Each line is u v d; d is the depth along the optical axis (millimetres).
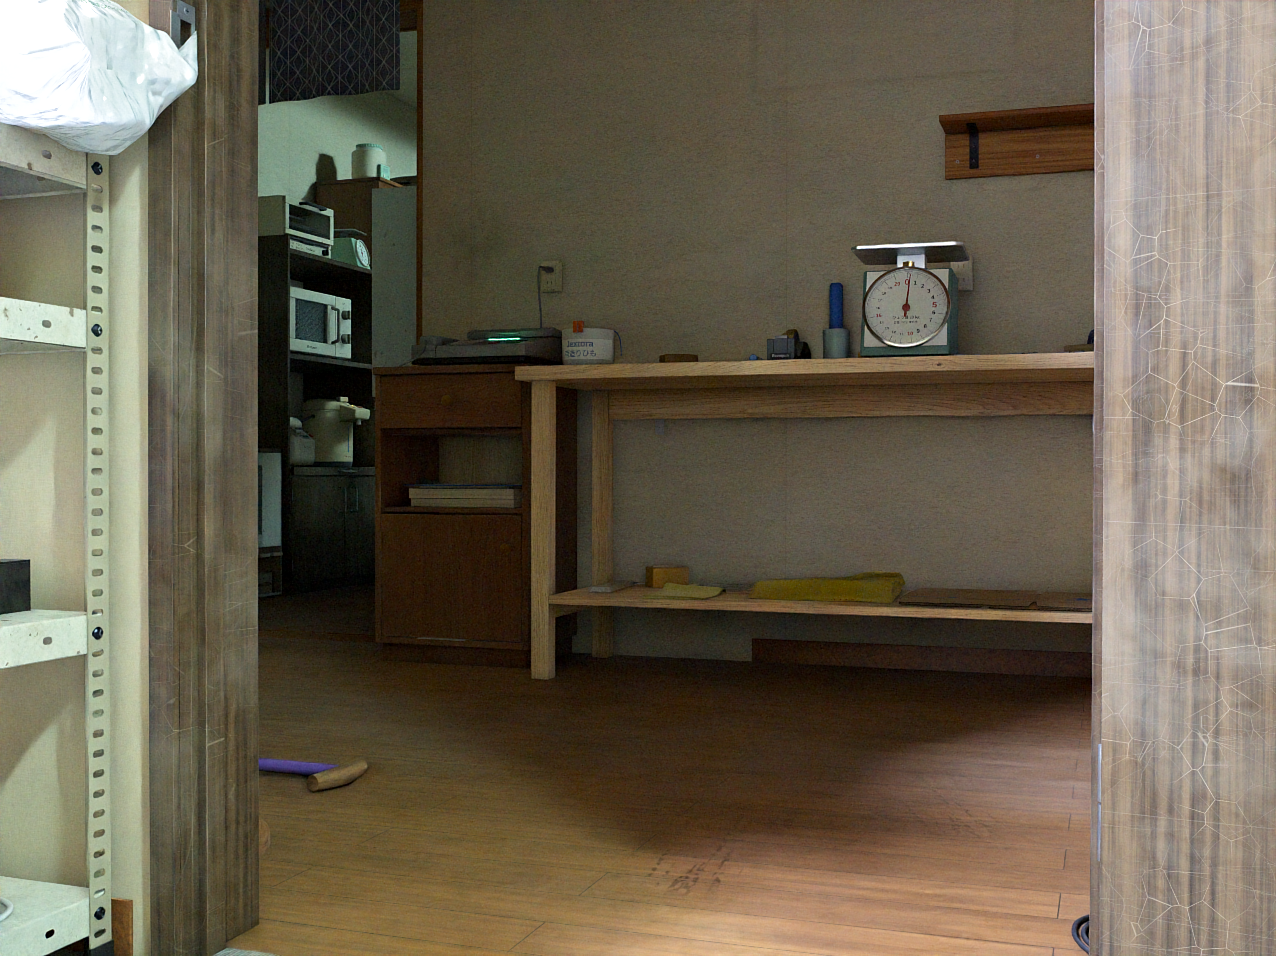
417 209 3964
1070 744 2541
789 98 3599
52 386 1444
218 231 1429
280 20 4025
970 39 3444
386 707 2928
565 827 1948
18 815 1465
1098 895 1127
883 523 3530
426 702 2993
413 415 3584
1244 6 990
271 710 2886
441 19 3933
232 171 1470
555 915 1562
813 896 1633
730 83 3652
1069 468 3377
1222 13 997
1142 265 1024
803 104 3587
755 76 3629
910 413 3438
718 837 1897
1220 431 1001
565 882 1688
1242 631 995
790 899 1622
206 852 1417
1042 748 2505
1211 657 1005
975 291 3447
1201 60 1004
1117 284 1033
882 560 3531
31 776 1459
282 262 5454
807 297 3589
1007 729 2690
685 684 3254
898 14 3503
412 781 2233
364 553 5985
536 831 1926
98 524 1388
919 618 3502
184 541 1398
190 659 1408
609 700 3026
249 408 1502
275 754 2441
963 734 2639
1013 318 3417
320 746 2513
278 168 6168
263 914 1561
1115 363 1034
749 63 3634
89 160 1371
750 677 3365
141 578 1408
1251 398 991
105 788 1399
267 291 5478
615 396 3698
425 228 3957
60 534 1442
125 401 1412
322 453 5981
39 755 1455
